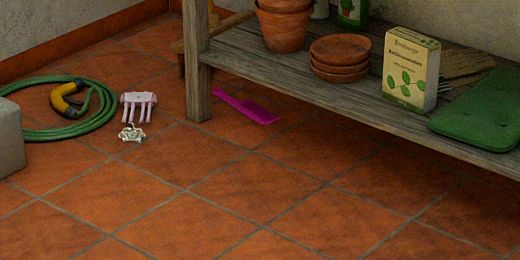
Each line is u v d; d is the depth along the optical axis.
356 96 2.695
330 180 2.747
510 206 2.650
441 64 2.785
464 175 2.768
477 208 2.643
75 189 2.710
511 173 2.404
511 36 2.851
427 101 2.604
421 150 2.872
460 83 2.746
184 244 2.516
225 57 2.876
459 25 2.939
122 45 3.402
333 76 2.735
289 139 2.918
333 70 2.731
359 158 2.837
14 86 3.139
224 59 2.866
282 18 2.816
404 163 2.817
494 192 2.703
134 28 3.508
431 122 2.541
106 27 3.427
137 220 2.597
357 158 2.837
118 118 3.013
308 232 2.557
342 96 2.695
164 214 2.618
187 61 2.919
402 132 2.554
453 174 2.772
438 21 2.976
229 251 2.493
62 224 2.582
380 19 3.081
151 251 2.493
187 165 2.806
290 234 2.550
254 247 2.506
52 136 2.900
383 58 2.873
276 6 2.803
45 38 3.254
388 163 2.816
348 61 2.716
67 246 2.508
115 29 3.460
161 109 3.056
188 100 2.978
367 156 2.846
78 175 2.765
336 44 2.831
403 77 2.616
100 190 2.706
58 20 3.270
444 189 2.714
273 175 2.767
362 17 2.996
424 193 2.698
